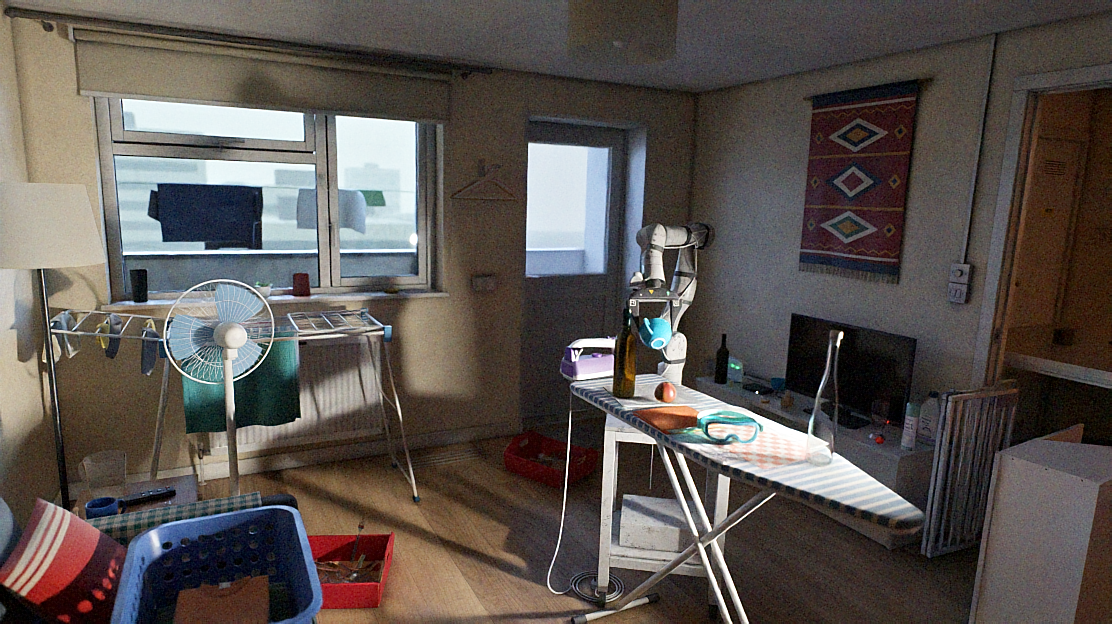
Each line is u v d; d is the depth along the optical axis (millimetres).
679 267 2465
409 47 3396
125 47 3045
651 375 2468
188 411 2821
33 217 2094
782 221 3937
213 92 3233
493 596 2569
